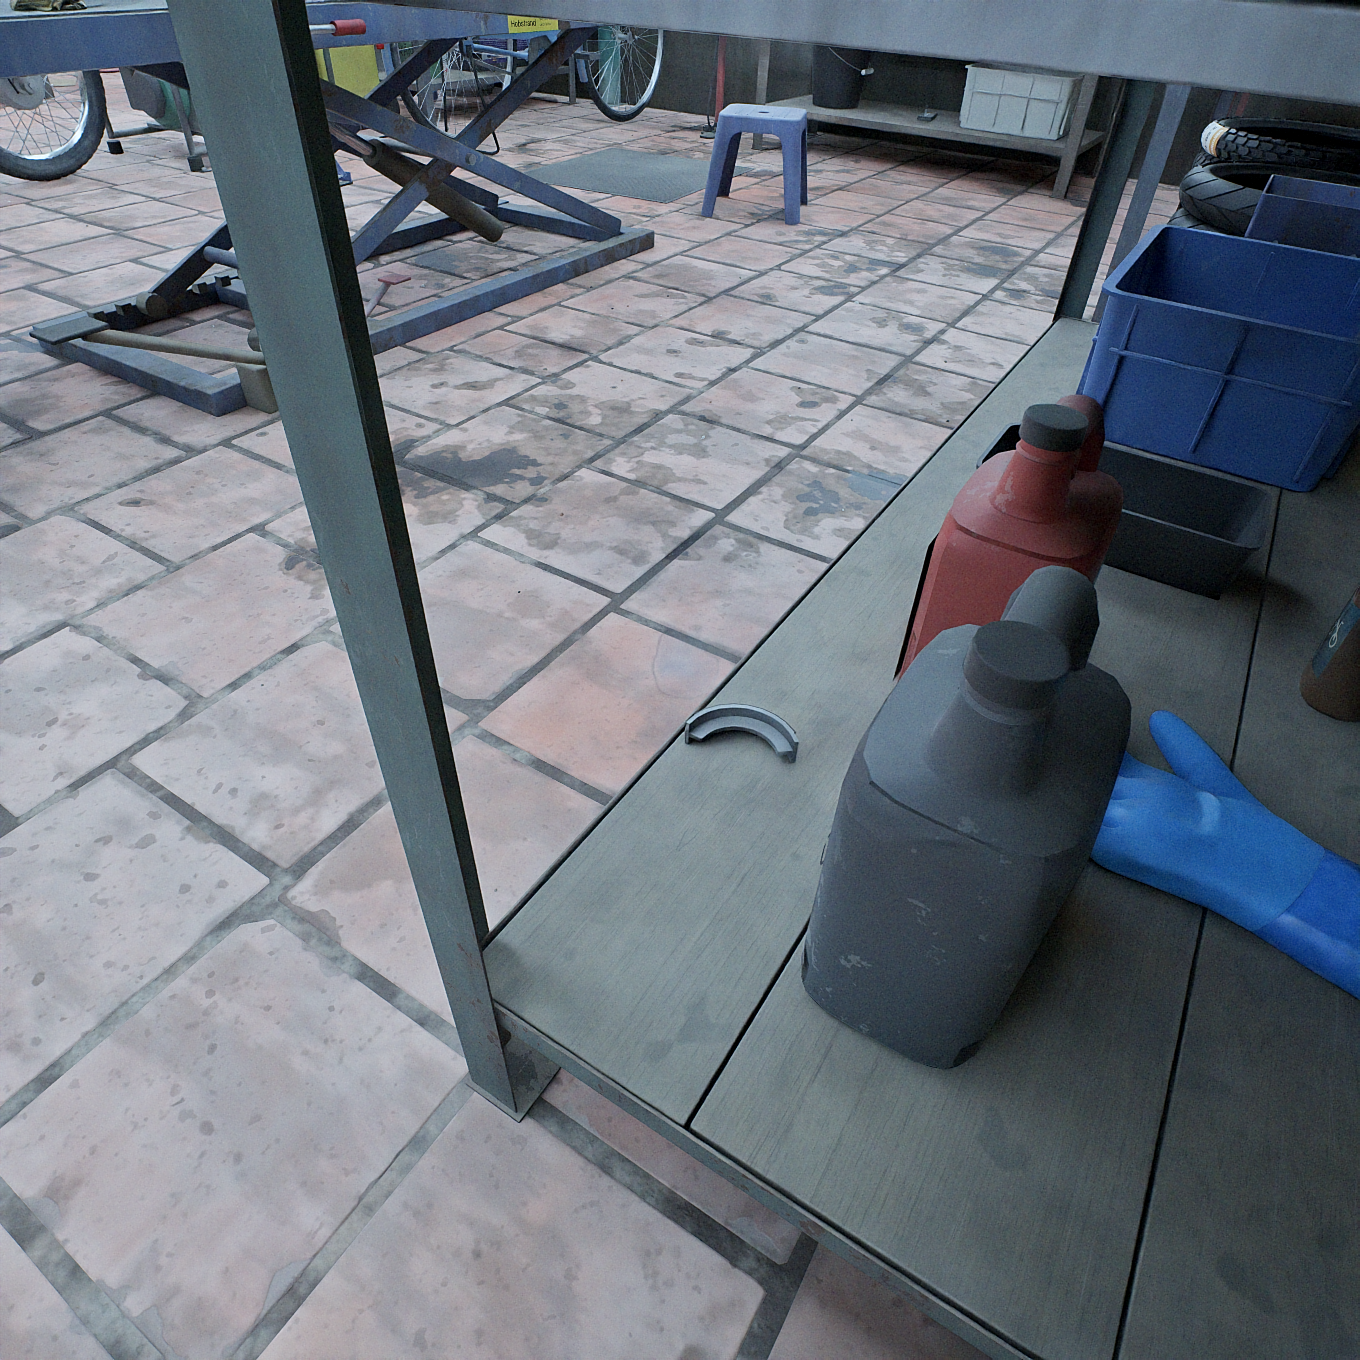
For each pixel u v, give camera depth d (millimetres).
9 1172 608
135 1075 664
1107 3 164
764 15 197
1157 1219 471
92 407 1551
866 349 1902
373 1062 680
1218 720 782
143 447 1439
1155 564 936
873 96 3855
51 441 1446
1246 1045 549
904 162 3576
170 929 761
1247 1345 427
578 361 1791
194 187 2828
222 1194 604
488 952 580
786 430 1573
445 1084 669
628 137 3761
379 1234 590
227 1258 575
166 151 3253
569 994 560
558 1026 543
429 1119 651
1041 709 366
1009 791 390
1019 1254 455
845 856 462
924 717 437
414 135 1720
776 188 3093
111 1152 621
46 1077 661
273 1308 557
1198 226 1831
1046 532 599
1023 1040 546
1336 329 1331
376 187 2897
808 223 2727
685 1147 506
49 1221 586
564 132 3801
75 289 2030
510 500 1352
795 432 1568
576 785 911
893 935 469
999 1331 430
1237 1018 563
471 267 2250
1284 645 873
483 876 817
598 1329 554
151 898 784
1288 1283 449
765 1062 530
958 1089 521
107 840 831
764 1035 543
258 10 214
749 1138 496
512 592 1163
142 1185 606
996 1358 436
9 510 1281
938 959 460
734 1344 550
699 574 1212
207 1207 597
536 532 1281
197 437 1472
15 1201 596
